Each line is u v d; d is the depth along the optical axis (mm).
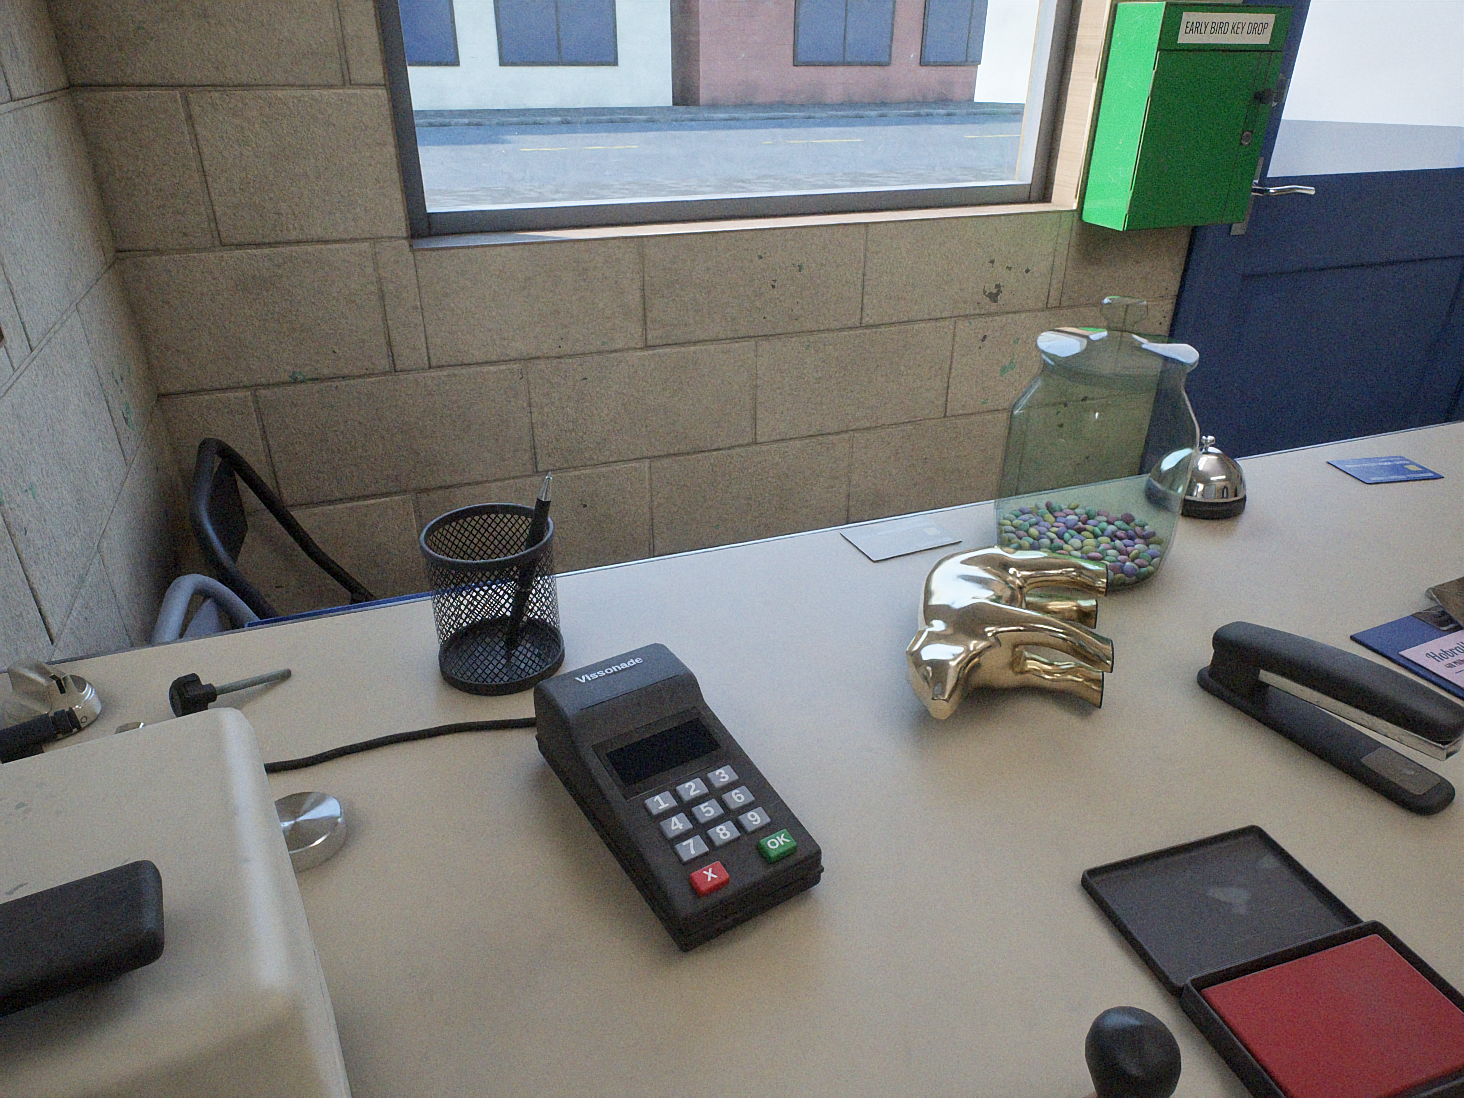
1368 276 2206
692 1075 398
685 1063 403
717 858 460
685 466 1779
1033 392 1995
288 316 1430
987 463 2035
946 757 573
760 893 457
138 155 1279
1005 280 1850
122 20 1212
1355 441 1024
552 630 675
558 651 645
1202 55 1641
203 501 1174
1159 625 703
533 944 454
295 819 503
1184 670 654
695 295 1641
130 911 233
